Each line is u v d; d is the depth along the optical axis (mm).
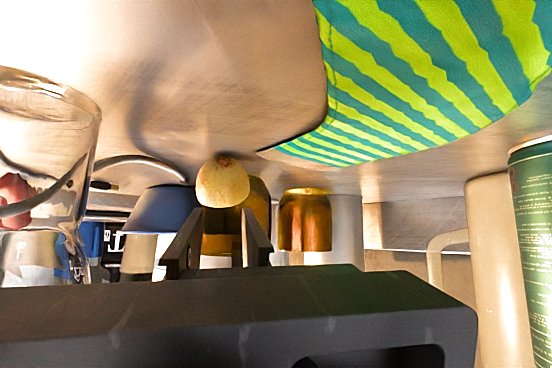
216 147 200
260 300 51
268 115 145
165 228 325
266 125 158
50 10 78
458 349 52
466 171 264
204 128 164
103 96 127
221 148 203
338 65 94
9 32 87
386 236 498
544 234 164
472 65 92
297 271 75
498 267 391
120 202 488
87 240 953
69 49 94
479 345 395
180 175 269
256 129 165
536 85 106
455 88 107
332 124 143
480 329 396
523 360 361
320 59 98
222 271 73
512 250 372
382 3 69
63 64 103
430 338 51
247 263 110
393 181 318
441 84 104
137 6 76
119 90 121
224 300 50
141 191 424
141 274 1367
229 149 205
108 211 587
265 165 251
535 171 171
